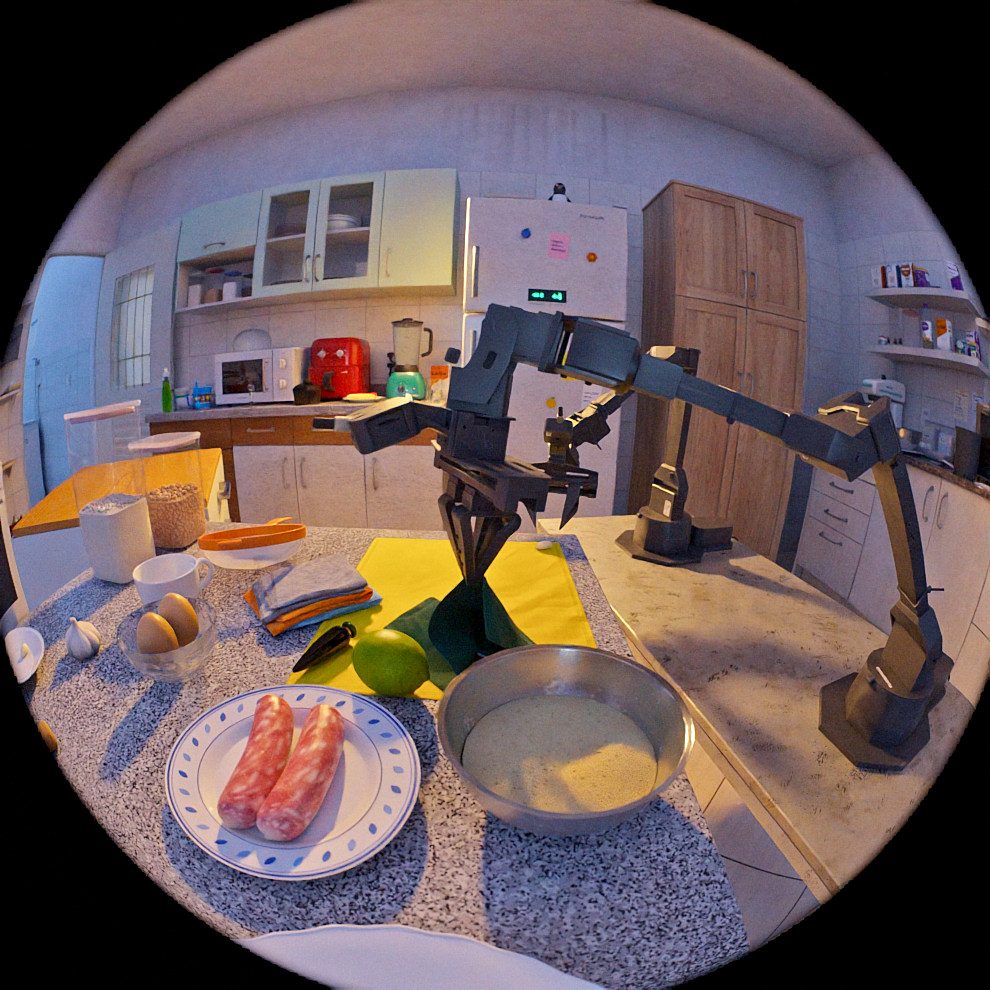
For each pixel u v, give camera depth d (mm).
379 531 751
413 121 1942
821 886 199
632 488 2519
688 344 1897
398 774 259
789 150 1927
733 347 1899
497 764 256
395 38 1275
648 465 2255
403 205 1829
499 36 1329
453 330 2311
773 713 458
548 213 1530
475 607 463
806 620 666
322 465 1942
